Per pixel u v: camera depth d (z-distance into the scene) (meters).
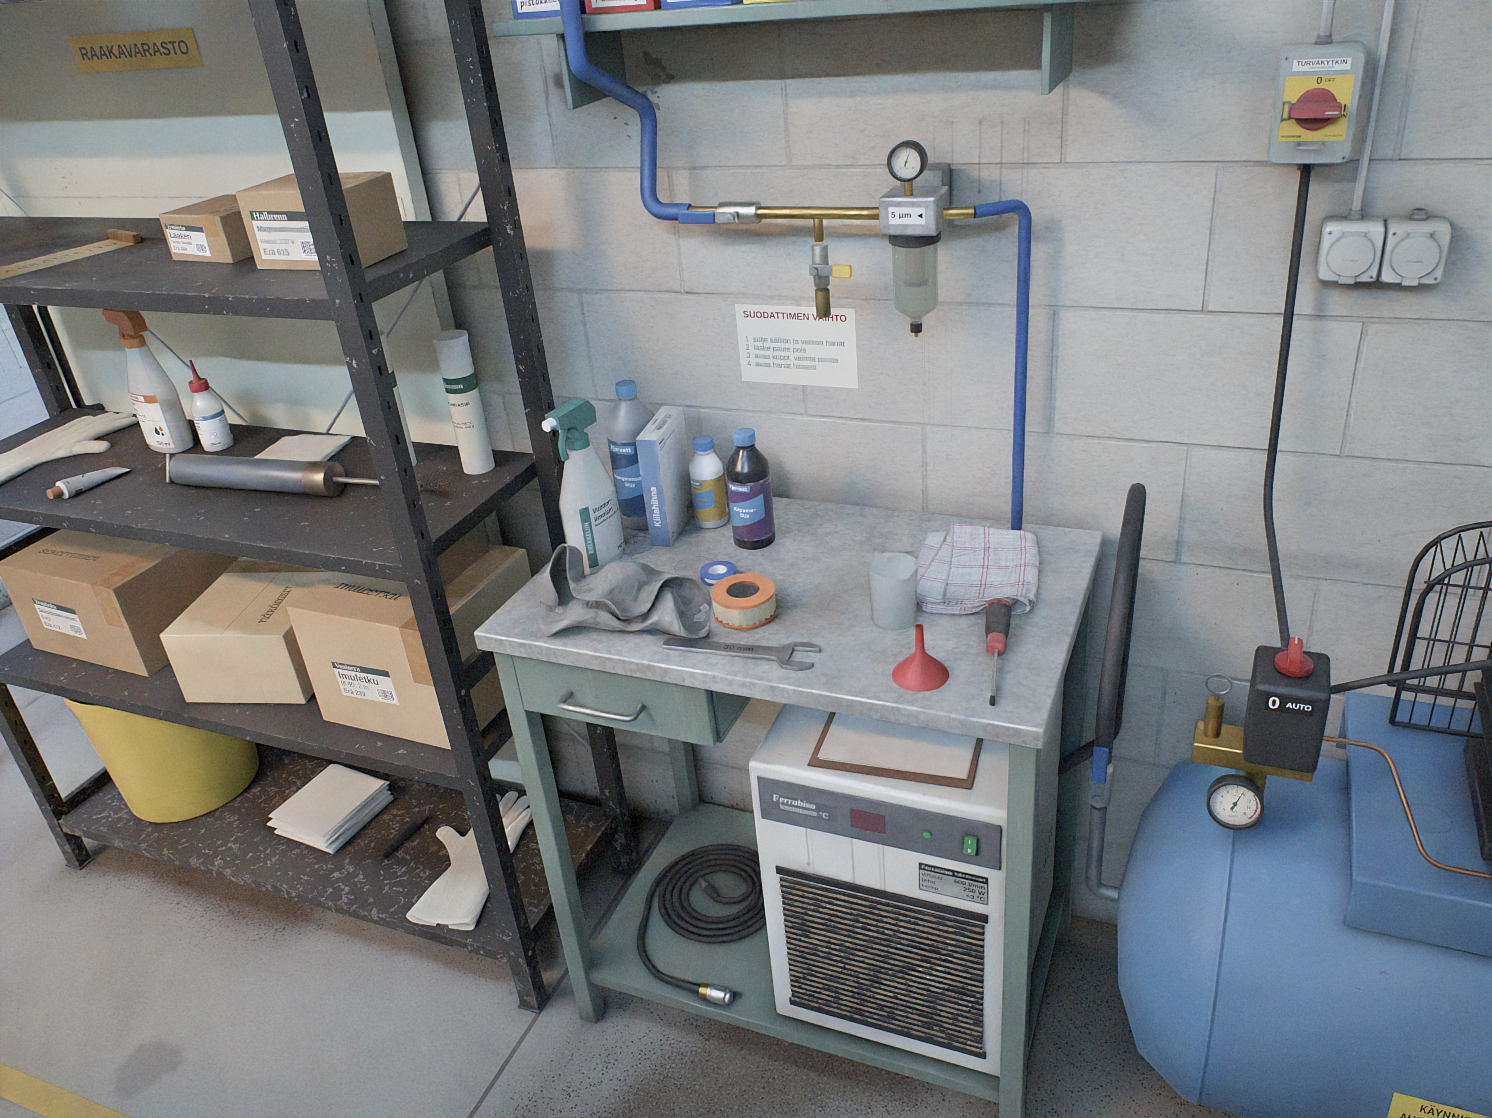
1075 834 2.062
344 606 1.925
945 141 1.617
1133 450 1.729
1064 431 1.757
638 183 1.830
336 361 2.184
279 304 1.535
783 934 1.806
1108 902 2.175
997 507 1.863
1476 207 1.413
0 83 2.171
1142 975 1.475
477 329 2.094
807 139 1.691
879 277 1.751
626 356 1.998
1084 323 1.666
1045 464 1.795
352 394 2.210
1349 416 1.587
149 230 1.992
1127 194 1.559
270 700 2.115
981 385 1.772
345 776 2.486
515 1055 2.060
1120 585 1.540
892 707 1.449
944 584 1.673
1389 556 1.659
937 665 1.480
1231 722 1.888
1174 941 1.430
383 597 1.940
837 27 1.599
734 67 1.682
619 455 1.852
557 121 1.832
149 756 2.379
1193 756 1.402
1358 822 1.372
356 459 2.057
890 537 1.821
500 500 1.902
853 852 1.658
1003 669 1.490
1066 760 1.939
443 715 1.821
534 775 1.822
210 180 2.088
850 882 1.691
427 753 1.949
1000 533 1.766
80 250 1.893
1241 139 1.475
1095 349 1.678
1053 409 1.746
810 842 1.682
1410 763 1.452
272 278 1.620
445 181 1.968
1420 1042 1.307
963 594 1.641
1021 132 1.573
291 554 1.776
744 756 2.360
